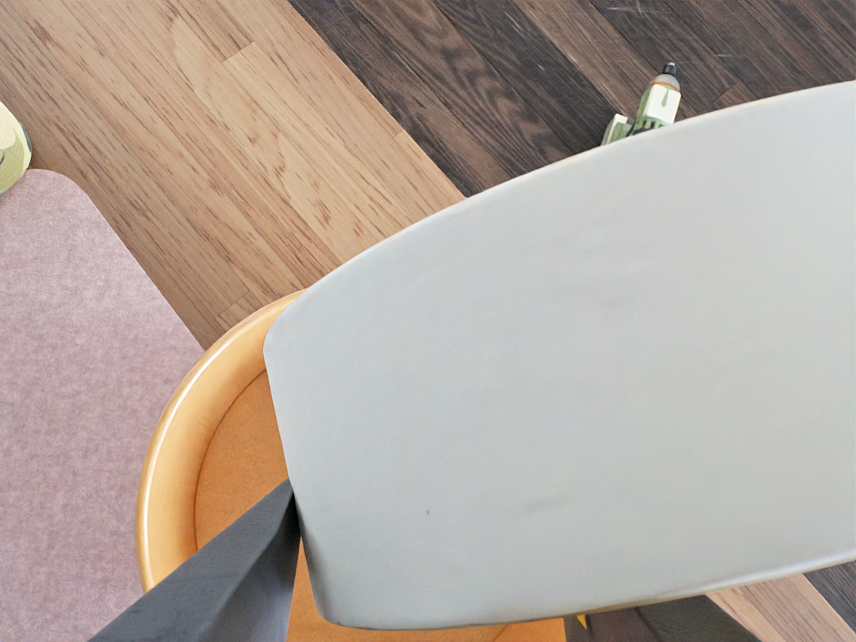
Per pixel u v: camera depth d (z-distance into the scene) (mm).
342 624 80
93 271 343
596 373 59
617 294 59
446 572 65
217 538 81
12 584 310
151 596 69
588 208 61
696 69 1479
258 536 82
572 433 59
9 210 345
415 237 68
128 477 324
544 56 1447
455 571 64
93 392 331
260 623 79
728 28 1510
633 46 1475
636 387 58
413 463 68
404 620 69
